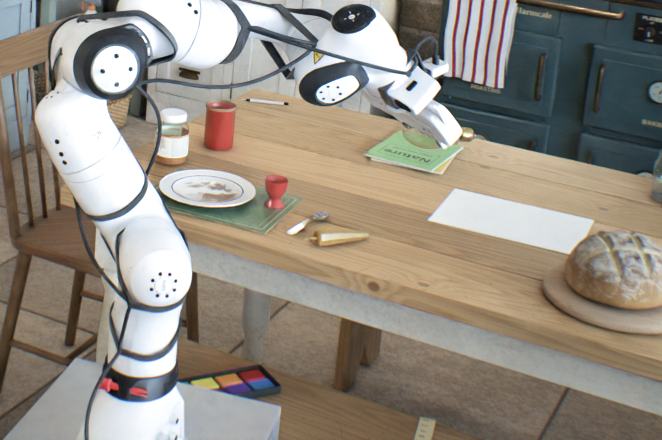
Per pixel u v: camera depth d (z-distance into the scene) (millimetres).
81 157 1895
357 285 2343
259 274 2534
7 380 3305
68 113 1884
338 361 3342
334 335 3667
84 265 2978
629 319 2181
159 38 1919
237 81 5138
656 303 2199
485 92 4508
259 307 3381
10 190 3056
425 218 2610
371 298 2421
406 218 2603
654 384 2183
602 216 2689
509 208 2691
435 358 3577
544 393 3431
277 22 2103
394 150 2972
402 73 2047
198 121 3109
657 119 4234
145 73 5436
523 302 2262
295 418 2394
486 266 2400
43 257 3038
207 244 2488
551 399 3403
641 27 4253
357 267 2356
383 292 2319
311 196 2683
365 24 2004
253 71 5104
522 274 2378
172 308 1929
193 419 2152
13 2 4751
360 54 2021
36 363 3398
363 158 2934
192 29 1929
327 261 2372
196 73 5224
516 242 2522
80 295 3440
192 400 2210
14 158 4873
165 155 2795
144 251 1906
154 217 1998
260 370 2548
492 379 3485
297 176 2791
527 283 2340
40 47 3157
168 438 2004
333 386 3359
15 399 3219
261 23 2091
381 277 2321
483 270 2382
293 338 3632
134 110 5463
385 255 2417
